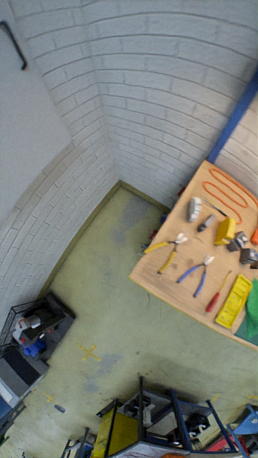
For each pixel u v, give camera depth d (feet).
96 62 0.985
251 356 3.227
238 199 1.586
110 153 3.224
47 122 0.967
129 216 4.668
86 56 0.843
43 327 2.456
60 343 3.587
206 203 1.564
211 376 3.165
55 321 2.995
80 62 0.878
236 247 1.276
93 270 4.255
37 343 3.029
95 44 0.691
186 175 2.559
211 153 1.562
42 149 1.158
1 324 2.241
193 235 1.470
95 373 3.317
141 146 2.536
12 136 0.743
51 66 0.686
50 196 2.376
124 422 2.163
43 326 2.486
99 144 2.648
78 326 3.789
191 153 1.979
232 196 1.596
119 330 3.785
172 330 3.761
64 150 1.974
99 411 2.741
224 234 1.259
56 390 2.940
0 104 0.444
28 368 2.519
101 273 4.233
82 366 3.378
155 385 3.186
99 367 3.397
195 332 3.708
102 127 2.327
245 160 1.395
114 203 4.792
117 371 3.368
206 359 3.400
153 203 4.747
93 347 3.606
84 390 3.056
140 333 3.758
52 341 3.319
